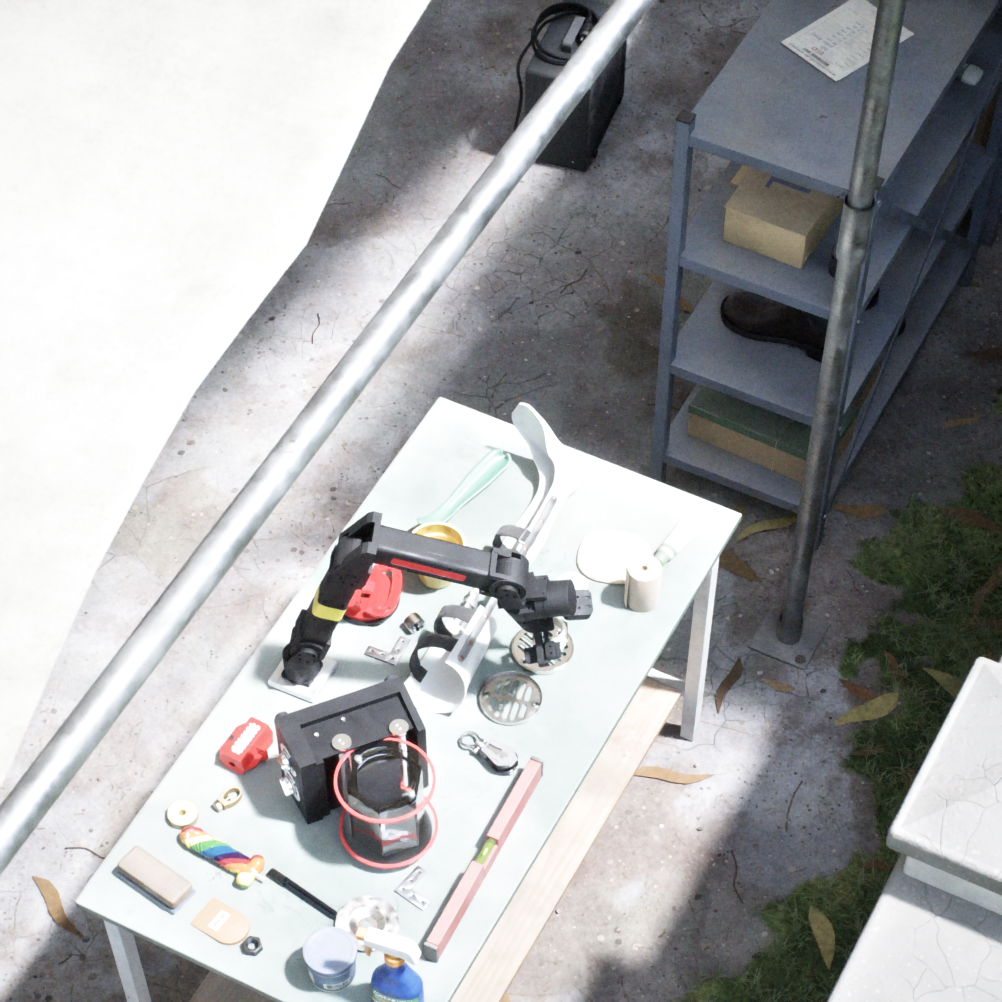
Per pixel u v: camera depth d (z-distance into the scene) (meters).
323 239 6.022
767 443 5.345
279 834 4.151
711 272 4.913
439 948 3.982
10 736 1.864
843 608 5.348
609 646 4.379
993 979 3.626
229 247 1.989
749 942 4.863
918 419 5.668
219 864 4.100
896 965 3.640
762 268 4.901
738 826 5.022
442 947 3.999
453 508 4.559
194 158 2.037
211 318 1.947
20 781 2.114
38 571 1.891
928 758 3.685
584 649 4.375
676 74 6.370
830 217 4.939
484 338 5.825
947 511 5.498
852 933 4.874
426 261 2.472
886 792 5.069
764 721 5.174
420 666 4.321
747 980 4.813
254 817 4.172
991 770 3.617
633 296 5.903
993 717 3.693
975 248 5.764
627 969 4.829
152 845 4.140
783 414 5.142
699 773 5.098
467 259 5.979
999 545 5.449
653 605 4.413
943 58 4.774
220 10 2.081
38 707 5.207
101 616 5.348
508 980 4.623
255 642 5.304
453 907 4.010
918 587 5.381
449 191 6.119
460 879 4.098
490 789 4.202
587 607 4.123
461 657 4.231
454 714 4.294
